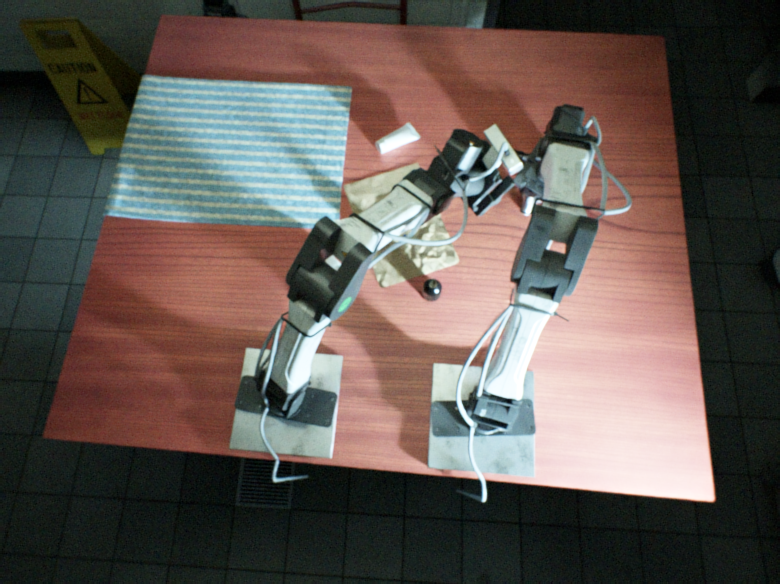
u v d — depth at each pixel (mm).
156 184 1214
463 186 919
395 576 1732
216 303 1119
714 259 2049
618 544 1740
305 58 1322
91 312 1122
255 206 1187
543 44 1311
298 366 847
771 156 2187
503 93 1268
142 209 1194
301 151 1229
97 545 1793
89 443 1904
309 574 1742
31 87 2433
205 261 1152
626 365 1048
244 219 1177
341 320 1098
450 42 1323
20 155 2314
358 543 1768
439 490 1813
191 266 1149
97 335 1105
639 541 1741
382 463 1004
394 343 1078
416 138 1220
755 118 2248
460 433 995
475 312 1094
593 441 1004
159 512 1820
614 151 1206
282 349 838
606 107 1245
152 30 2074
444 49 1316
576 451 999
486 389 870
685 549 1728
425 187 841
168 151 1242
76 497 1845
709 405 1873
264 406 1024
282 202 1188
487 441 998
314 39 1341
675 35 2404
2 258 2155
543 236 735
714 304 1991
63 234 2181
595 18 2451
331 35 1343
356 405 1041
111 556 1780
